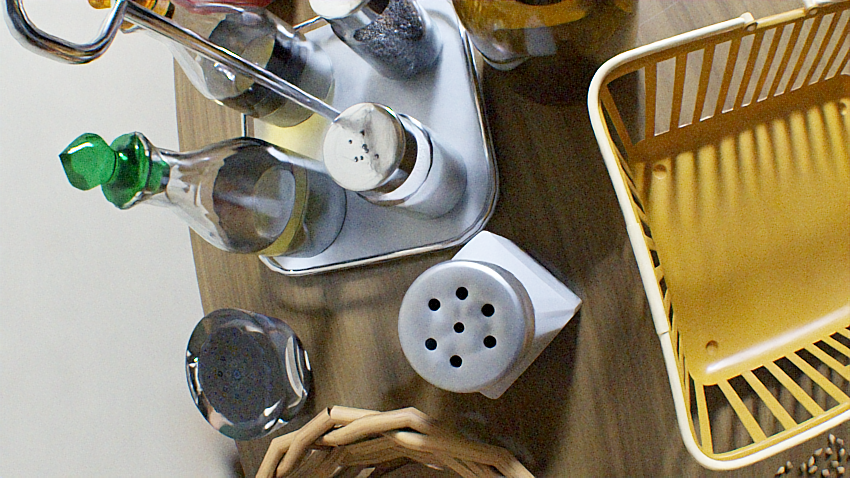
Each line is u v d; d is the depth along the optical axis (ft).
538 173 0.796
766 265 0.651
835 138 0.609
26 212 0.714
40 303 0.704
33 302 0.690
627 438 0.719
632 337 0.730
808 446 0.603
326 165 0.625
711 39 0.475
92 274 0.837
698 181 0.698
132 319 0.904
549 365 0.772
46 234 0.751
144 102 1.078
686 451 0.683
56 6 0.827
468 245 0.618
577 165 0.775
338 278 0.904
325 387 0.902
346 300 0.896
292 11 0.984
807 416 0.610
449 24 0.841
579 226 0.769
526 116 0.807
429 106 0.844
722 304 0.674
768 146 0.656
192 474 0.909
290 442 0.689
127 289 0.913
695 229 0.696
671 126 0.673
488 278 0.495
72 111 0.859
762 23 0.451
